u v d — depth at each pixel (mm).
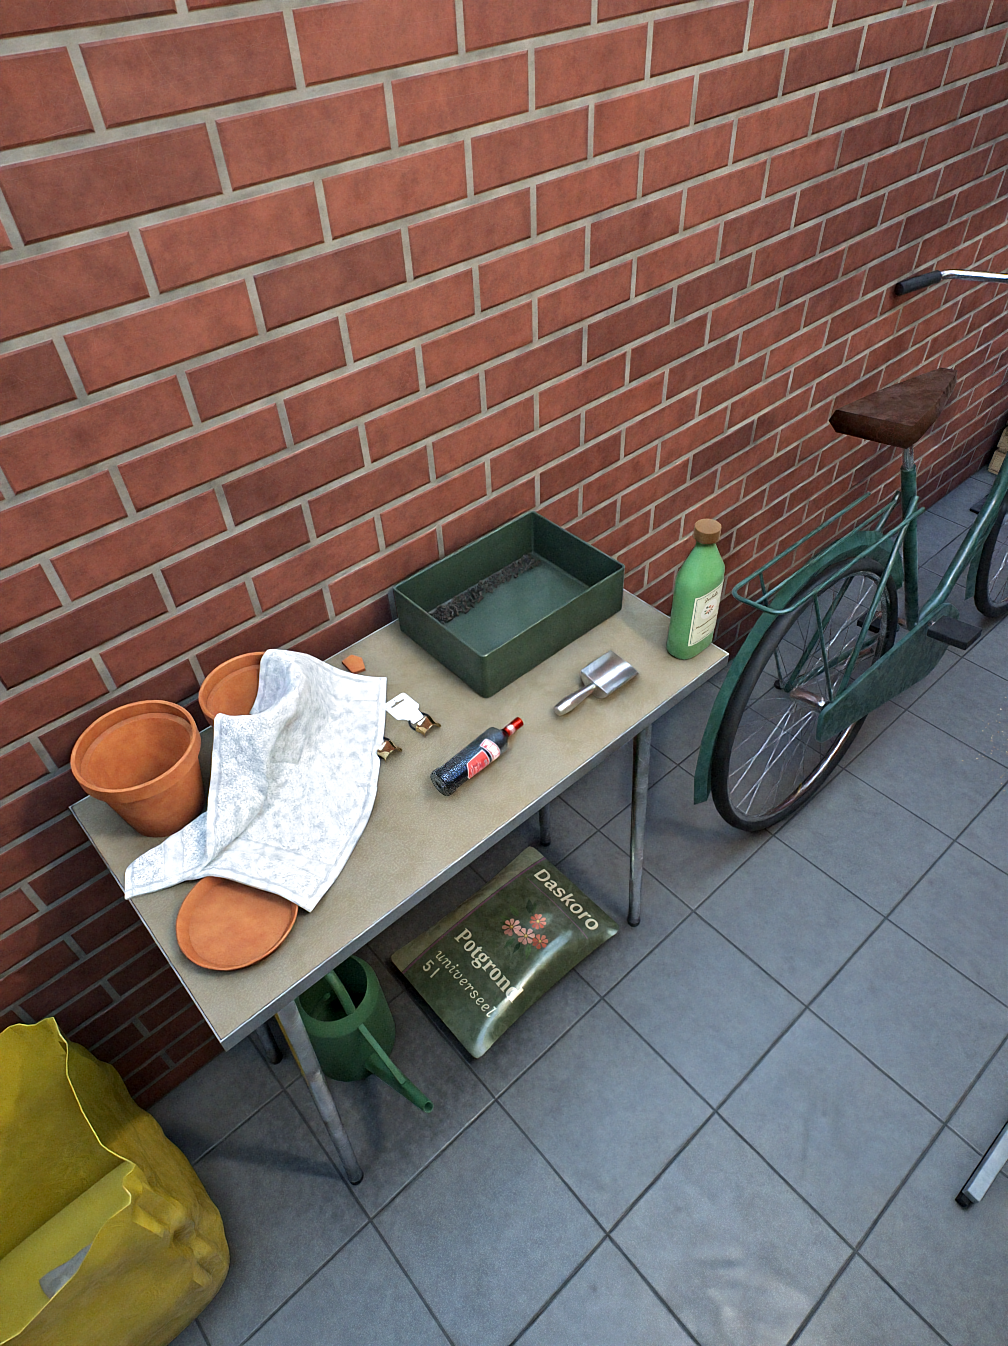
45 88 765
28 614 1002
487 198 1130
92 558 1019
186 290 933
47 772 1131
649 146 1273
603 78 1156
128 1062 1571
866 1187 1550
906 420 1565
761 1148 1600
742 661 1646
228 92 863
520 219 1183
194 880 1073
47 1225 1560
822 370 1978
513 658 1262
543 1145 1617
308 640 1324
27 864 1187
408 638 1376
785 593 1653
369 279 1074
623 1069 1708
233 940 1007
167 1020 1584
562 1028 1770
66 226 829
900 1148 1592
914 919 1912
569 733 1220
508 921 1850
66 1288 1099
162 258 900
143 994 1499
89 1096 1279
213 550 1125
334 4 887
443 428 1285
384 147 1000
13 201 791
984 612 2456
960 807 2118
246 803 1101
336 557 1275
